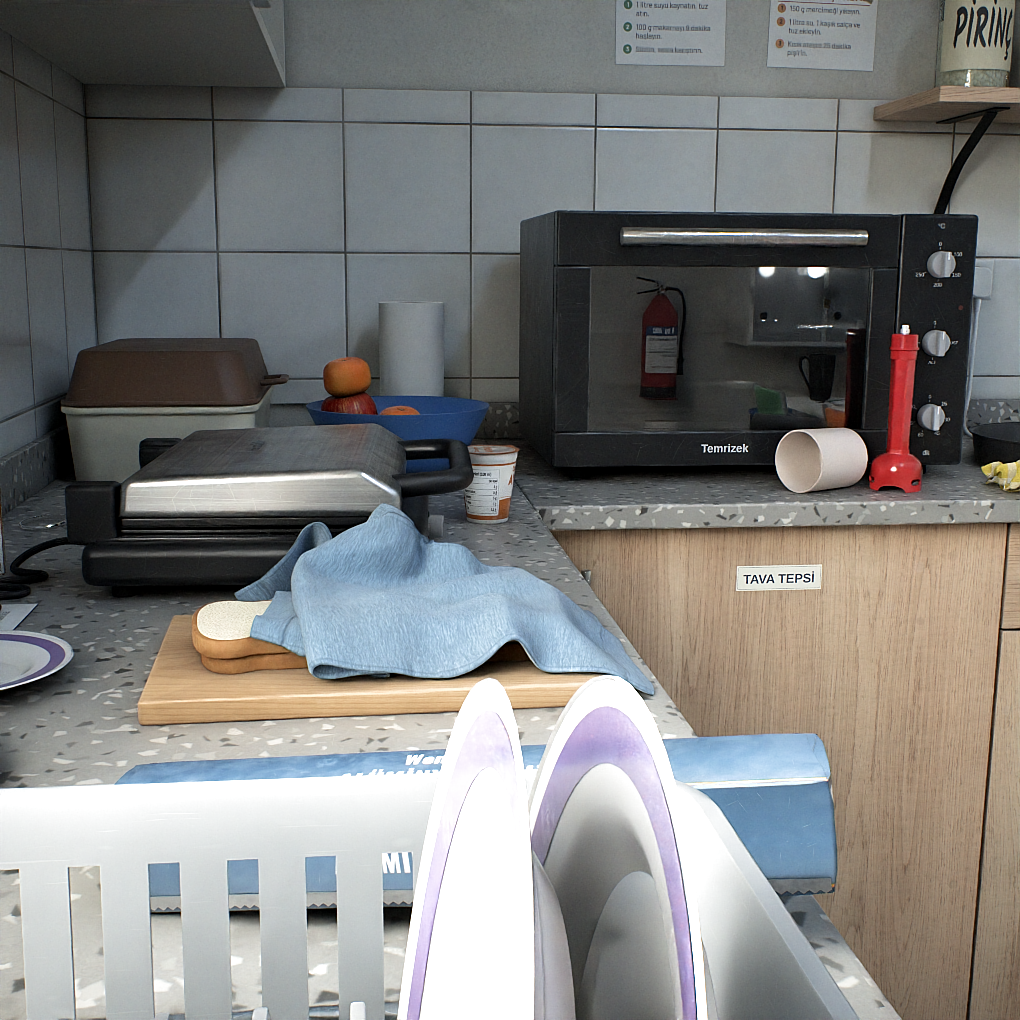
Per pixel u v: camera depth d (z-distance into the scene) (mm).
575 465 1652
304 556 920
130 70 1793
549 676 823
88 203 1944
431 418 1555
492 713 270
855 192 2086
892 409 1608
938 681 1641
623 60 2013
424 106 1985
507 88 2003
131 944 408
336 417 1567
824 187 2079
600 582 1566
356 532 940
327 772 550
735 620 1595
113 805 403
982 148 2096
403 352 1907
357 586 922
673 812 220
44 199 1672
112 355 1598
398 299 2037
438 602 886
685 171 2049
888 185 2090
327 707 789
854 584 1603
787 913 329
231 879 536
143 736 758
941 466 1823
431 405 1765
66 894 404
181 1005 482
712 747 530
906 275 1657
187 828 406
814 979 298
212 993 413
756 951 333
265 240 1997
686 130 2037
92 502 1051
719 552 1575
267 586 998
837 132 2064
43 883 403
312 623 815
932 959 1719
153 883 543
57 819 401
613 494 1581
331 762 559
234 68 1772
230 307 2010
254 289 2009
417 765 546
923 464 1711
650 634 1586
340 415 1560
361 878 414
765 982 325
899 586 1610
